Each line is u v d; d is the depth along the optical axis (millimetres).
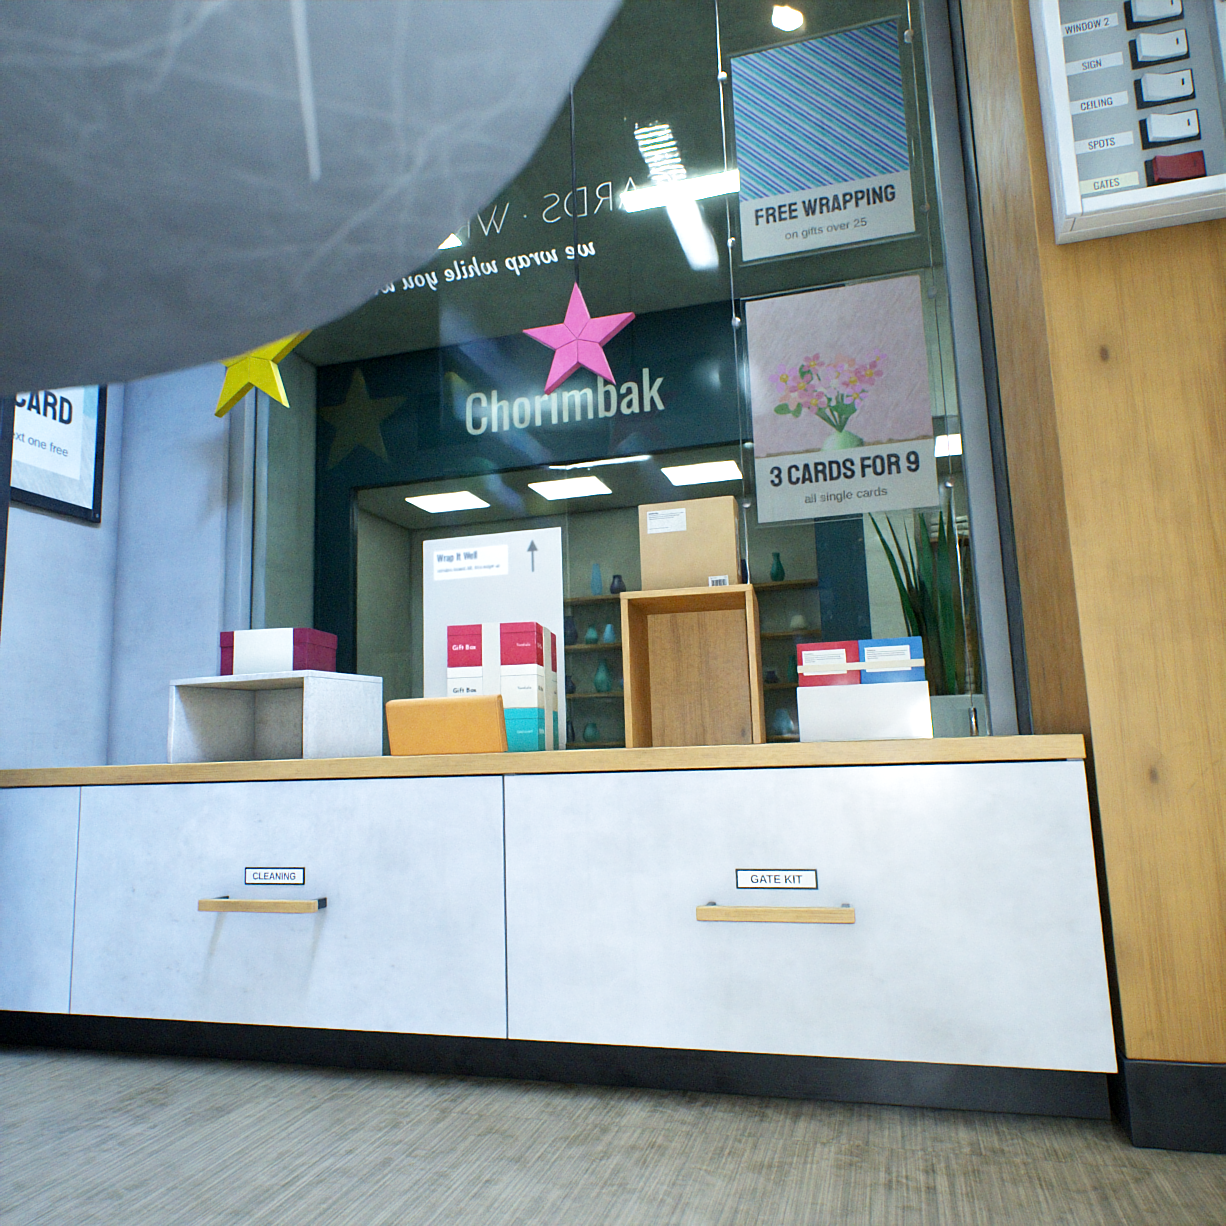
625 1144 1089
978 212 1700
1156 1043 1047
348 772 1375
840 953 1155
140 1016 1421
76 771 1513
